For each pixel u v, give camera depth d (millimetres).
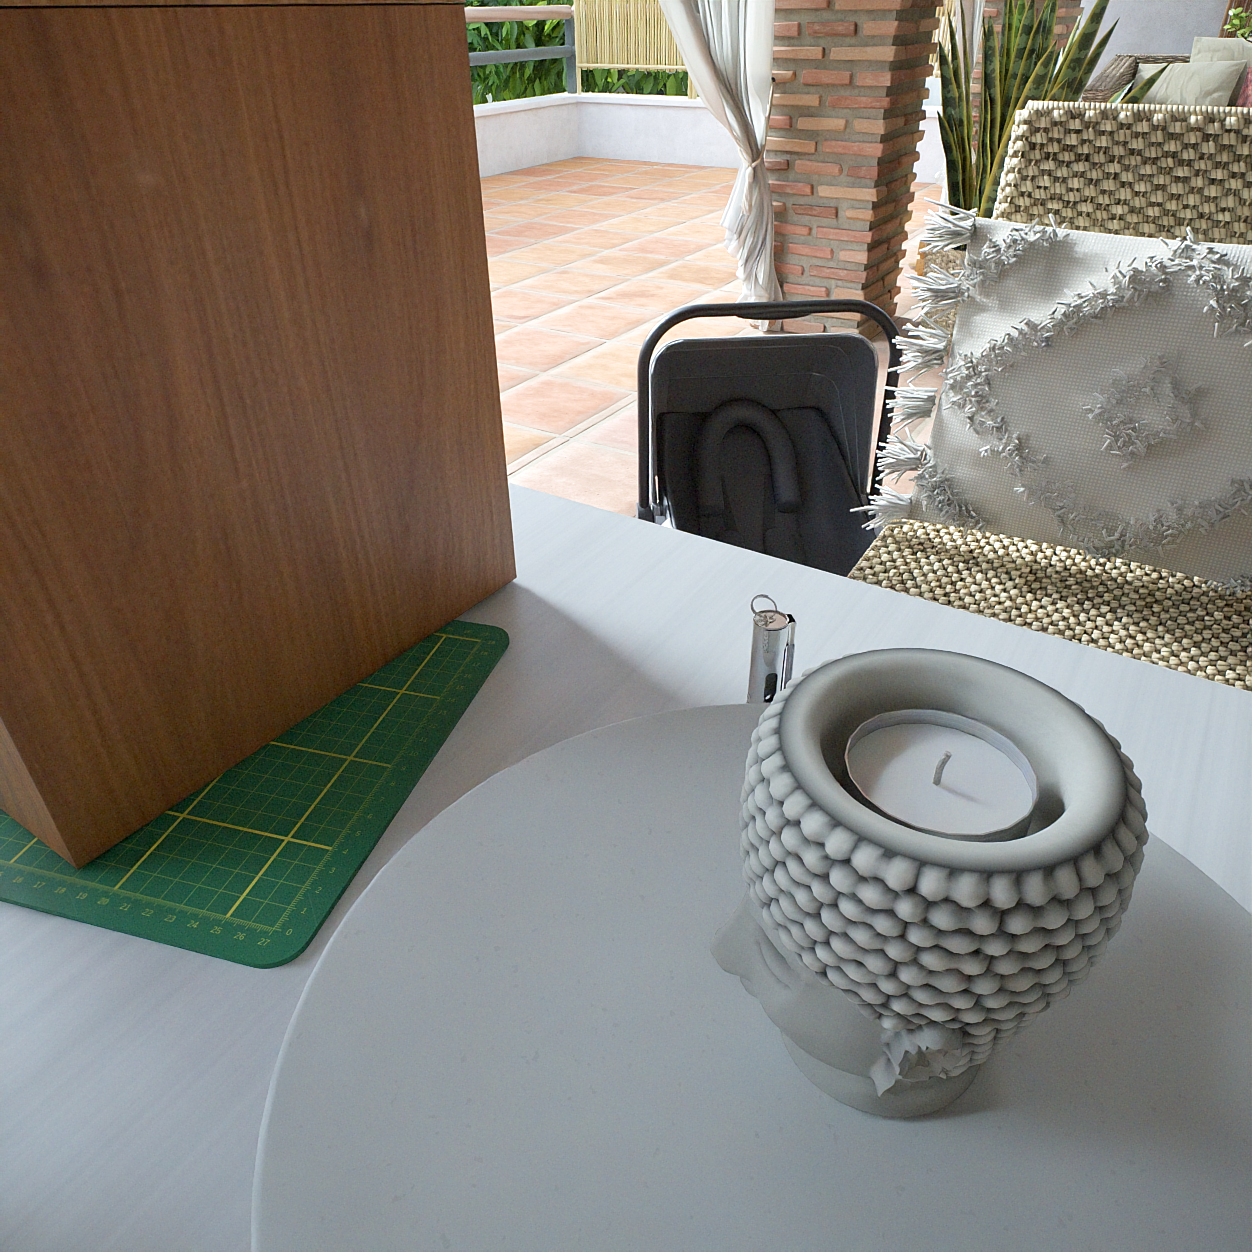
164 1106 288
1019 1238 198
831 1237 199
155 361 324
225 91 316
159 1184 269
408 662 474
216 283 334
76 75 278
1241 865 361
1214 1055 232
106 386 313
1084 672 464
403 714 440
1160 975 251
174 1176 270
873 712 209
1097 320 981
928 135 6089
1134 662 471
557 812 304
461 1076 230
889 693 207
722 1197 206
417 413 436
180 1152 276
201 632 374
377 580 448
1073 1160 211
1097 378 999
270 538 388
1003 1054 233
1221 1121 218
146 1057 301
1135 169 1029
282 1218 204
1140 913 268
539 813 304
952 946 159
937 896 157
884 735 202
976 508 1127
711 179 6460
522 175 6725
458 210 418
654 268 4355
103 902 350
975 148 5021
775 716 194
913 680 206
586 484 2427
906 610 513
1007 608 1071
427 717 438
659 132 7061
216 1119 284
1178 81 4851
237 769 410
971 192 3208
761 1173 210
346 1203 206
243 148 327
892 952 164
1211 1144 214
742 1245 198
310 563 410
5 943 339
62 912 346
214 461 355
